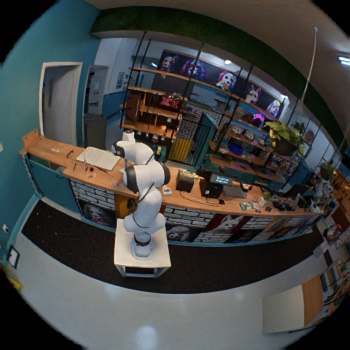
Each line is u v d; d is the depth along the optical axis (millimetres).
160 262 825
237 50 1541
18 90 423
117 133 3941
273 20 621
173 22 1245
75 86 1708
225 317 842
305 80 1648
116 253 763
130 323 589
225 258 1714
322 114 2001
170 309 905
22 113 672
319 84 1364
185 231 1524
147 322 670
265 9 481
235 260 1703
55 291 439
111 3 649
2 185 438
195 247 1790
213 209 1280
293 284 1199
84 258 1073
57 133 2127
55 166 1980
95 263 1097
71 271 827
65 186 1206
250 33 1272
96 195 1195
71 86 1671
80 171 1096
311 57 837
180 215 1369
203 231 1542
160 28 1318
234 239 1772
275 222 1618
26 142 898
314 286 556
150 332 543
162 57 3608
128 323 579
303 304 392
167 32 1378
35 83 689
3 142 423
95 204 1272
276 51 1419
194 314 882
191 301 1051
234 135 2620
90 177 1088
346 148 2541
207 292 1193
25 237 666
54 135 2131
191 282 1297
